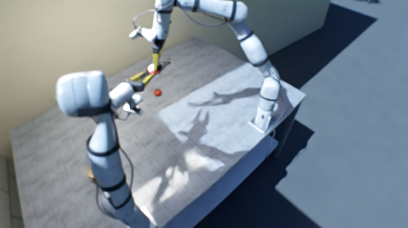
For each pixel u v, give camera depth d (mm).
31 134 1216
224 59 1790
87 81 375
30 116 1395
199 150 1145
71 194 940
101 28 1454
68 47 1352
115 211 584
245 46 924
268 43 3293
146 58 1831
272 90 1009
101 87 387
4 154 1382
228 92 1481
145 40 1797
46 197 918
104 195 586
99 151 456
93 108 388
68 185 974
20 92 1258
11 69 1149
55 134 1219
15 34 1070
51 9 1136
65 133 1226
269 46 3369
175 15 1854
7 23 1018
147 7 1618
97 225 841
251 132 1228
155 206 922
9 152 1403
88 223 844
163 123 1285
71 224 833
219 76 1616
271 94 1029
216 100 1424
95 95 380
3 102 1209
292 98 1434
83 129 1251
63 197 925
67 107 363
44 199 909
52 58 1308
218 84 1546
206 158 1109
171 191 977
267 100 1069
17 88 1231
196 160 1100
